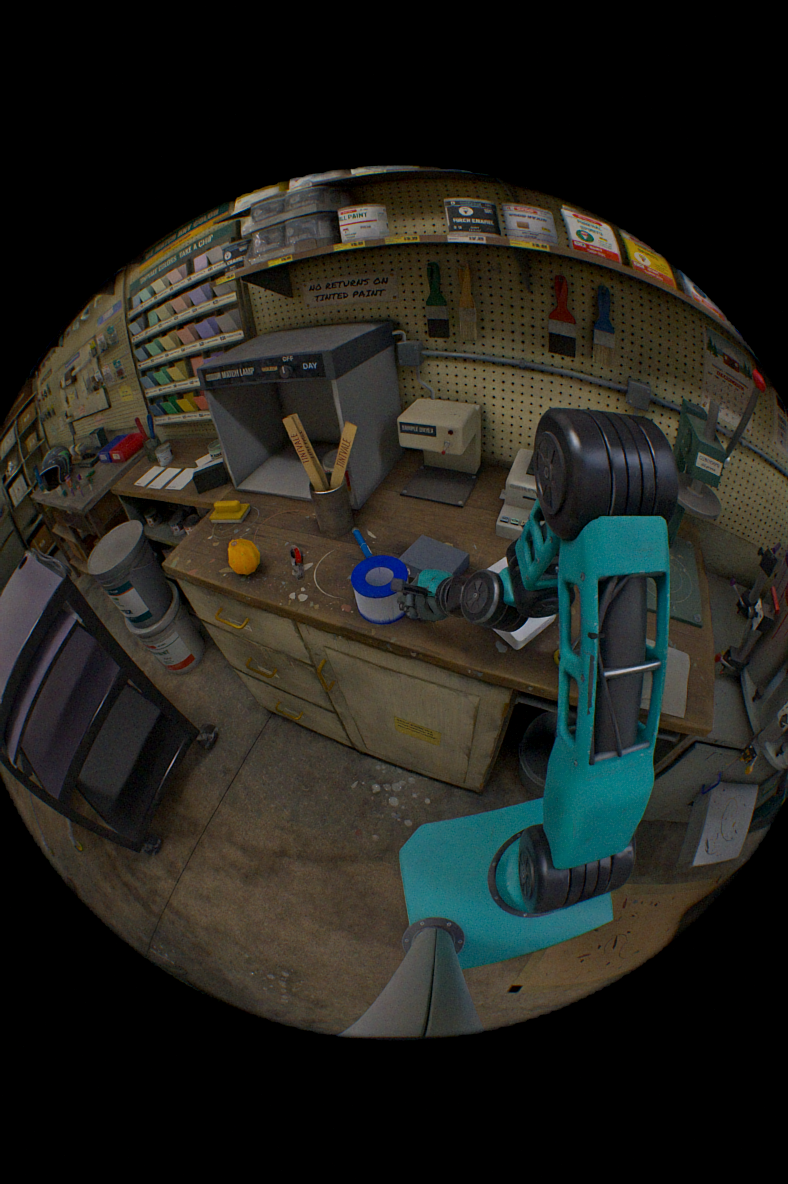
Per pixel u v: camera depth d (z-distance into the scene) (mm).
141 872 1171
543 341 805
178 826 1357
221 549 1023
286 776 1519
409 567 875
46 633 815
